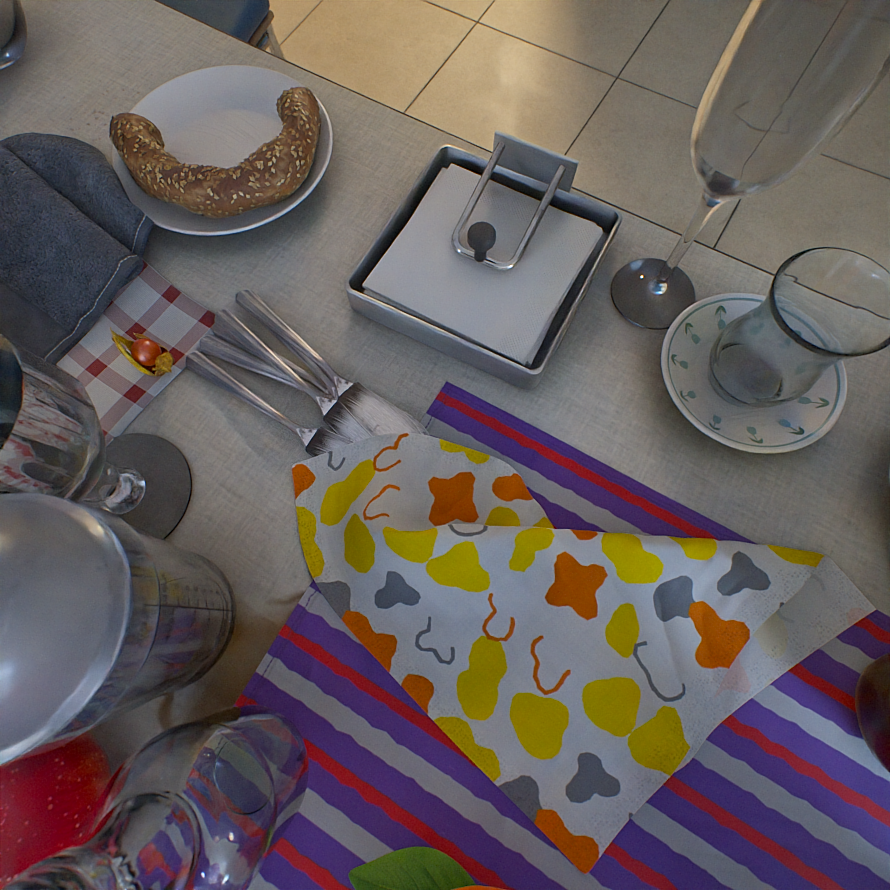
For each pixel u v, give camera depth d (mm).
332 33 1498
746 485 307
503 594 273
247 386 333
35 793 213
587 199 342
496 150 330
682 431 318
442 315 321
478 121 1385
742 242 1249
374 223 372
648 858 250
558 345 338
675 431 318
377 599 287
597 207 343
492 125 1380
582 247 335
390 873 245
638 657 269
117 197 343
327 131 377
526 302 323
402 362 337
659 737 255
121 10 444
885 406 321
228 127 393
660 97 1398
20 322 335
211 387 334
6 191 331
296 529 304
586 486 308
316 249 366
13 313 334
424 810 258
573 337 340
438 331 314
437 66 1450
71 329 342
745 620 279
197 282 359
